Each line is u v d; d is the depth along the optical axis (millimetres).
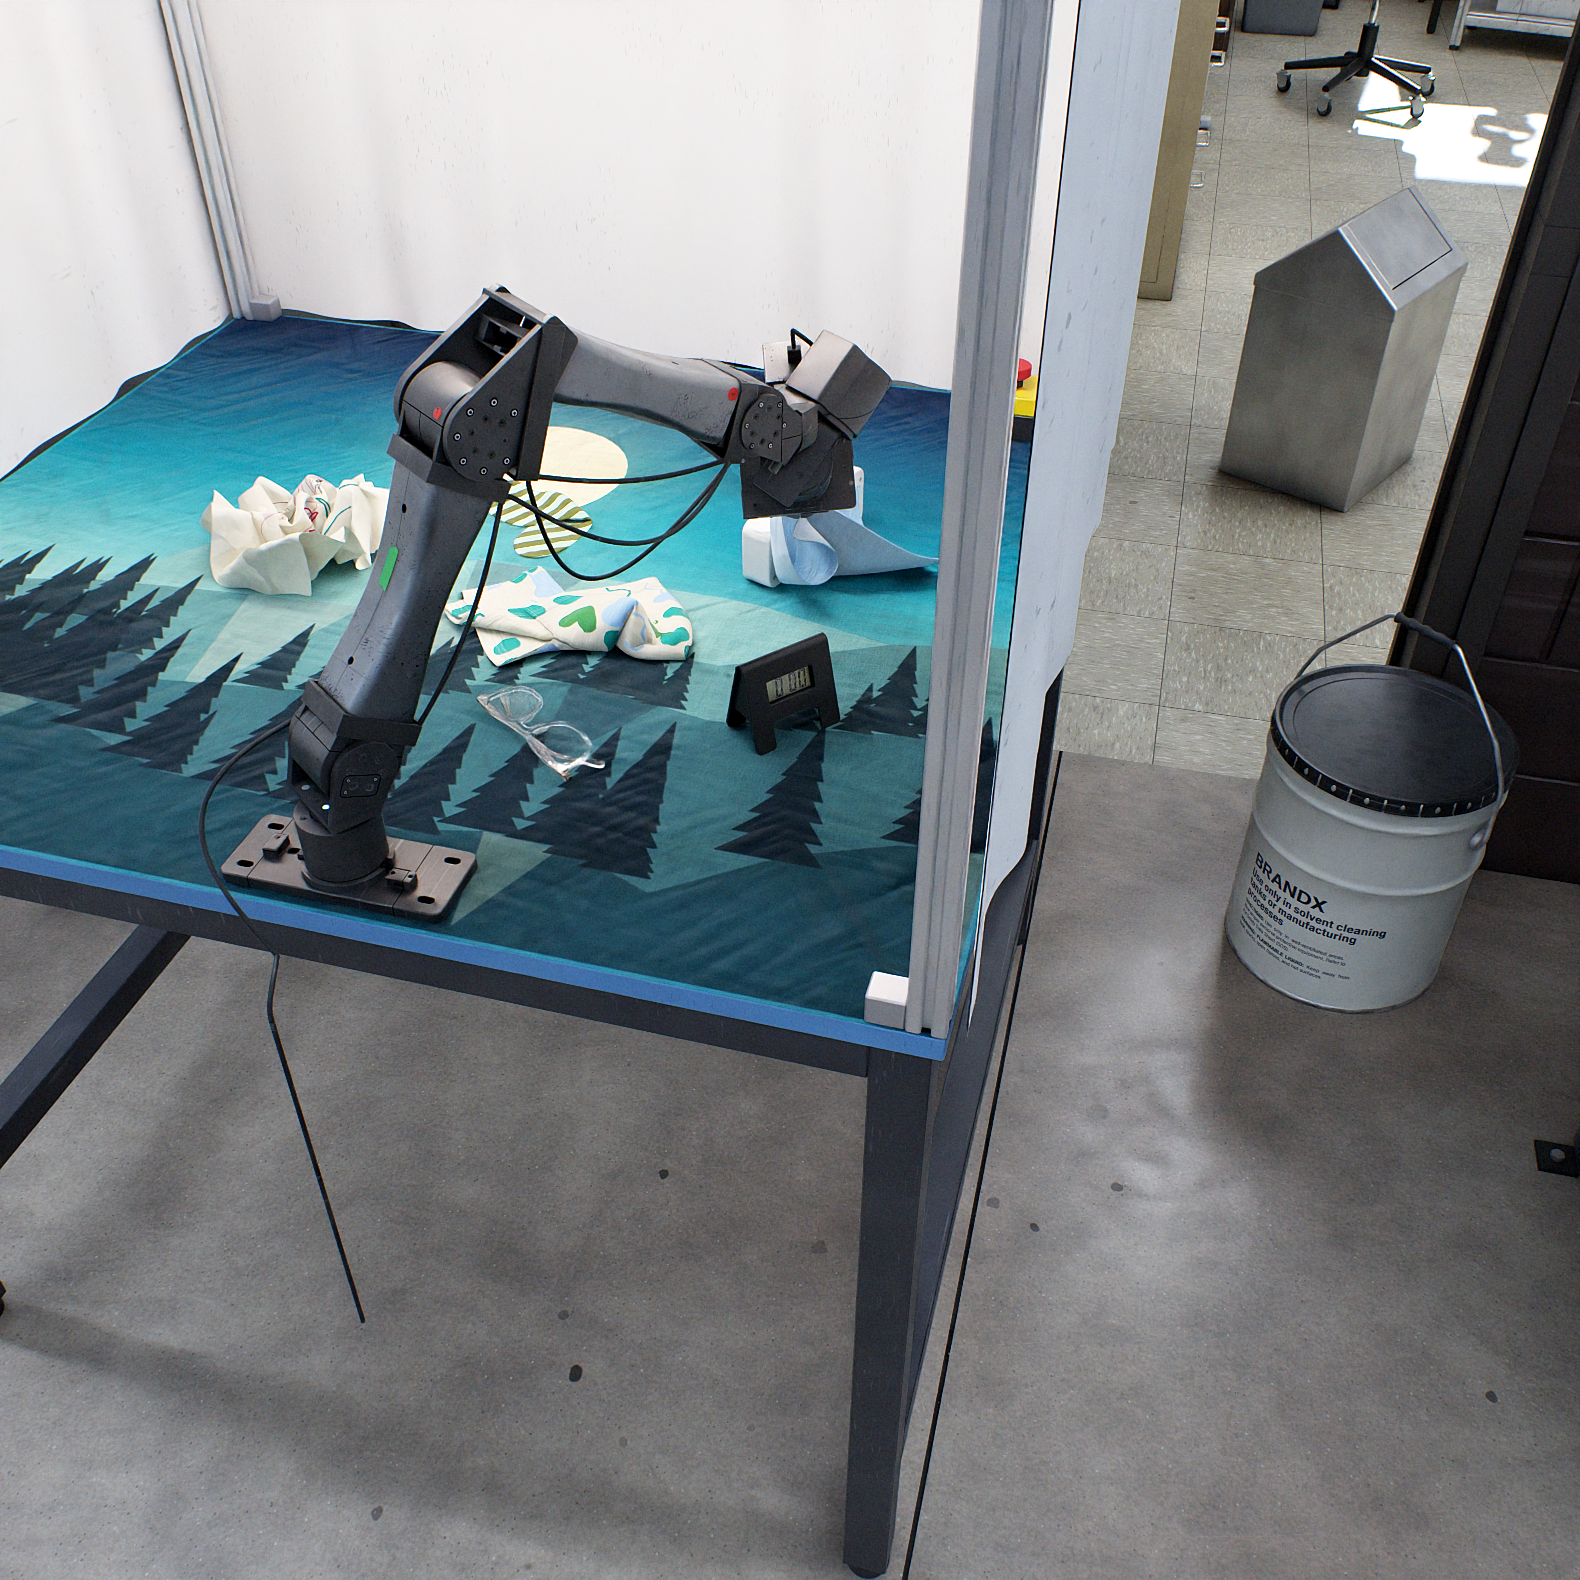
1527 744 2363
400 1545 1674
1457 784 2067
